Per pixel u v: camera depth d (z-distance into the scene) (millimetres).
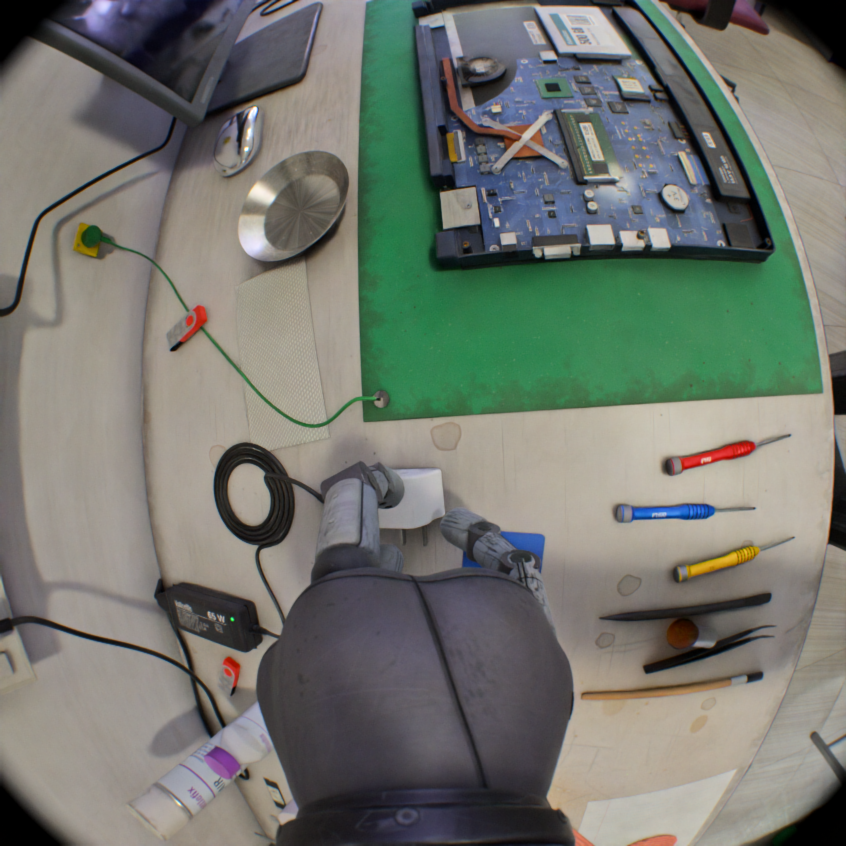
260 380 295
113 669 246
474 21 234
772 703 173
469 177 236
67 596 222
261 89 300
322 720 56
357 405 274
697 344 209
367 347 270
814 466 180
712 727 191
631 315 222
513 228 229
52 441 235
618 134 205
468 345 251
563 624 234
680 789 189
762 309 192
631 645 220
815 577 174
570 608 233
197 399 319
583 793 219
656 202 201
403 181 264
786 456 189
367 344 270
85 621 234
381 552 200
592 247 215
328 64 291
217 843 243
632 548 223
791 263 181
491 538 175
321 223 275
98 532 276
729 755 179
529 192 226
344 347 277
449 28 241
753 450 192
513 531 245
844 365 362
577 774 223
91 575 256
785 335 187
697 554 209
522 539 243
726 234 188
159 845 164
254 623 293
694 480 212
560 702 67
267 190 282
